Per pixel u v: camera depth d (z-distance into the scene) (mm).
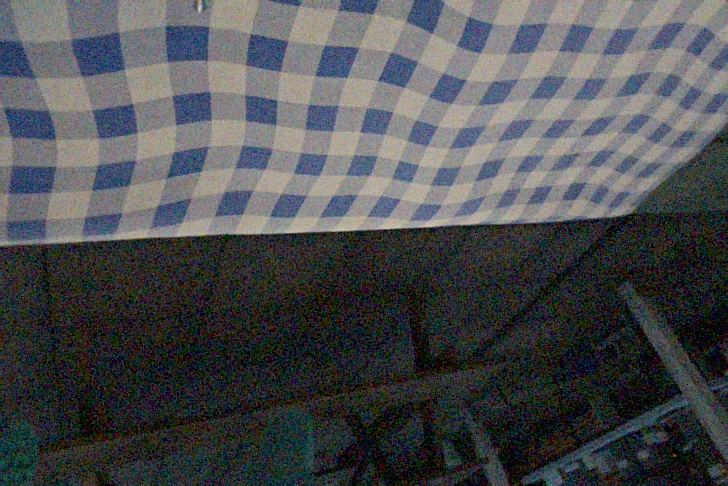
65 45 317
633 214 2695
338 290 2318
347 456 3237
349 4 356
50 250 1553
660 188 736
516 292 3015
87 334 1932
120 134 380
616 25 453
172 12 322
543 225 2452
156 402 2639
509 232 2399
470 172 554
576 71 484
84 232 434
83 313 1852
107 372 2239
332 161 475
